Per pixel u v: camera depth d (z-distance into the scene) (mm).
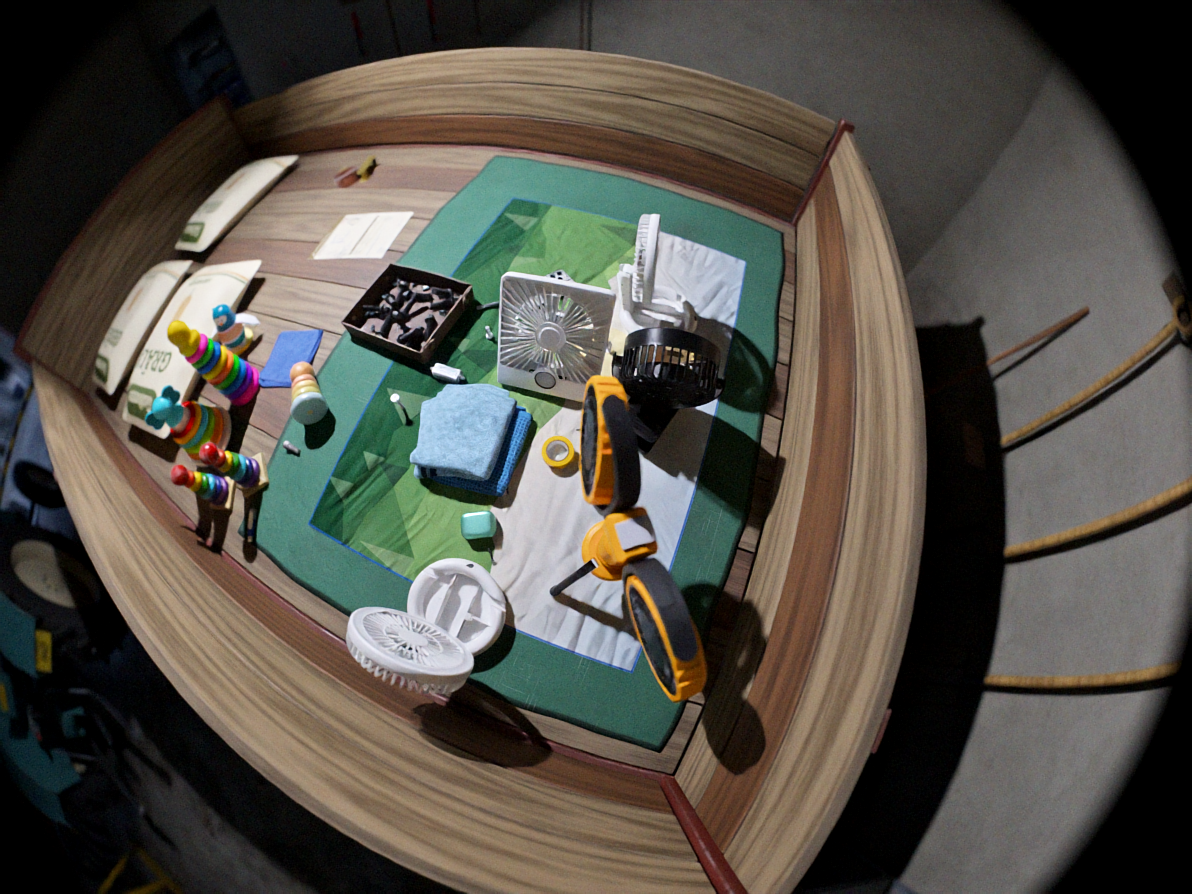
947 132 761
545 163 1052
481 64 763
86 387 837
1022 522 697
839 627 348
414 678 393
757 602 581
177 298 781
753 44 953
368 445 749
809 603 431
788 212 939
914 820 556
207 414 664
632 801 440
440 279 837
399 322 840
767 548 626
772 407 776
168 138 666
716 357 578
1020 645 541
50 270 976
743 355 813
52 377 574
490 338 819
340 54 1351
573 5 1017
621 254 904
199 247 948
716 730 501
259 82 1454
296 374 743
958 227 1130
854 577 359
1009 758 361
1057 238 437
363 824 217
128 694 1119
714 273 890
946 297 1299
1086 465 426
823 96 1041
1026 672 470
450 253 913
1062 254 435
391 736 403
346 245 948
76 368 748
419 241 934
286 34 1056
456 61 757
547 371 722
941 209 1167
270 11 784
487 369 799
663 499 715
